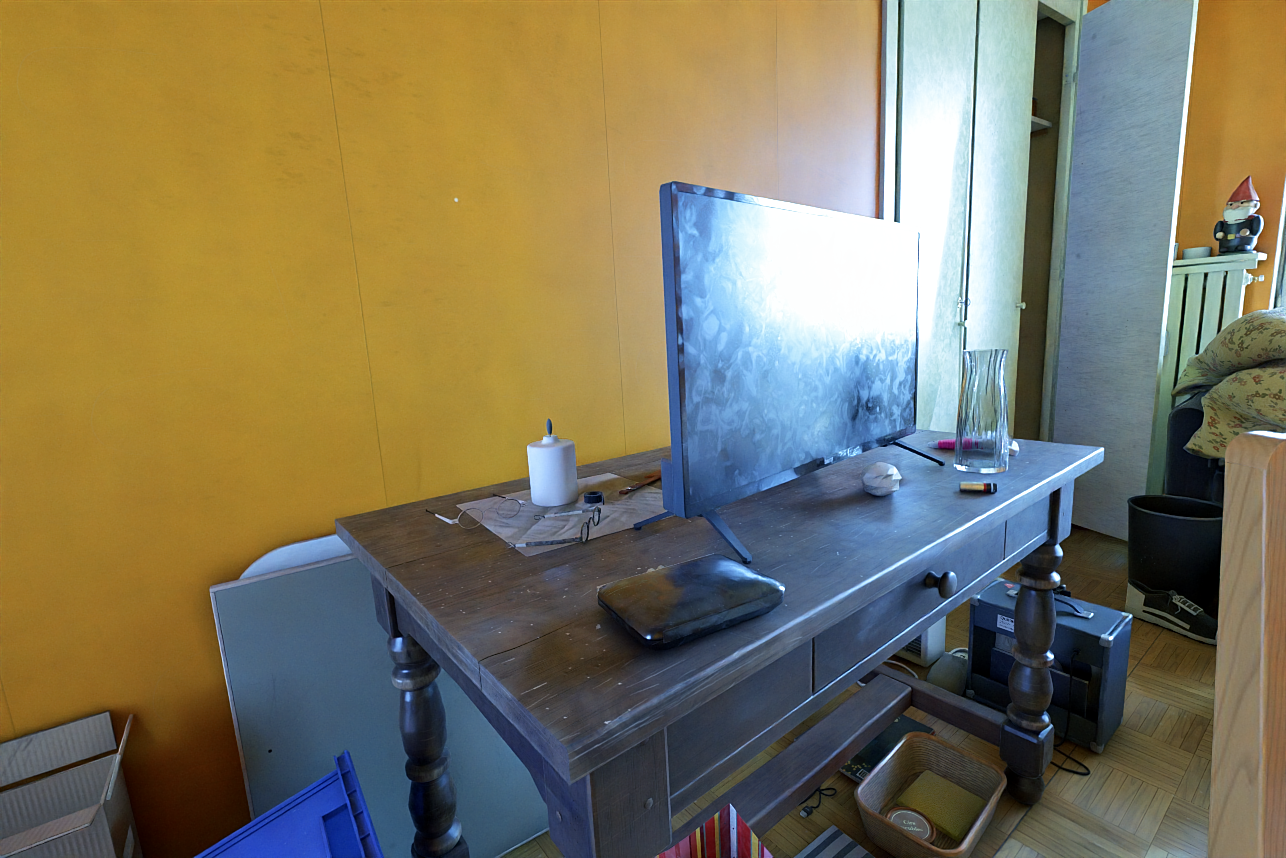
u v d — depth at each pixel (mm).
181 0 859
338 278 1013
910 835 1078
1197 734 1411
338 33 973
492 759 1168
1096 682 1466
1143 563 2001
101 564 879
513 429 1226
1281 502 447
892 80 1768
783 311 778
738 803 1088
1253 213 2353
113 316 856
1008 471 987
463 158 1108
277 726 967
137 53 838
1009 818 1206
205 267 909
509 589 631
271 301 962
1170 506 2098
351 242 1018
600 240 1291
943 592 770
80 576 867
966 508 813
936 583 786
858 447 955
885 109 1767
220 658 978
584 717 415
